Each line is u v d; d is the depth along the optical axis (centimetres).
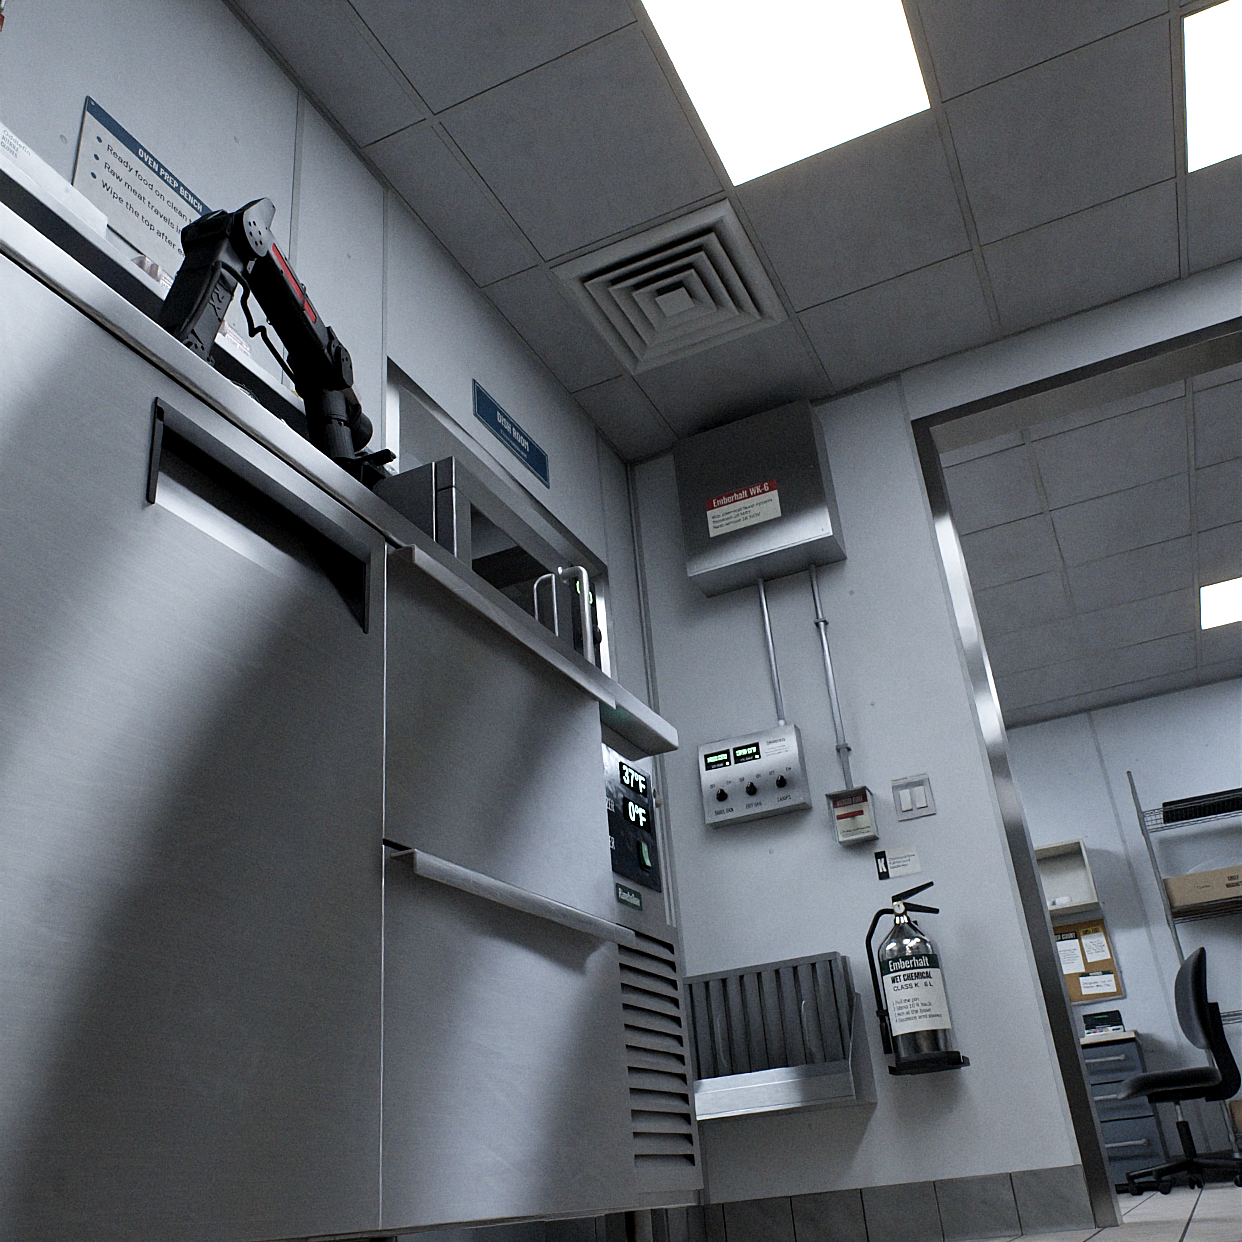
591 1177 143.2
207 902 95.7
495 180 329.9
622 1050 160.0
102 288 102.3
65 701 87.7
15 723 83.1
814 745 385.3
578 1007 151.4
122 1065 84.1
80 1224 77.8
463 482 187.1
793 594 409.3
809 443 406.7
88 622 91.7
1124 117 331.0
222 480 116.1
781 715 389.5
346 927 111.3
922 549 396.0
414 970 120.5
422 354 321.2
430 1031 120.3
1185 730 728.3
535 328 386.0
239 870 100.1
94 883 85.9
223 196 252.8
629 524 445.2
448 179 328.0
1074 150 340.1
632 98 309.9
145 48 240.6
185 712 99.0
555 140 319.6
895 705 379.3
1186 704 733.8
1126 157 344.3
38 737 84.6
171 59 248.1
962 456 478.6
